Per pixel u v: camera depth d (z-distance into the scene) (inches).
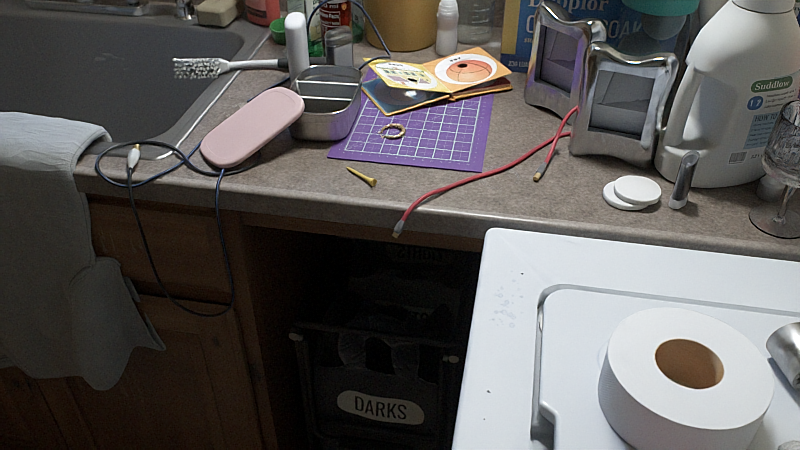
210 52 55.09
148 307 45.10
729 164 36.72
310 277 57.35
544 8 41.02
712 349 25.66
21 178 39.27
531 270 32.35
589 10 45.19
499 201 36.85
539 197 37.14
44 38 57.05
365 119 43.26
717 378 25.49
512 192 37.48
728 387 24.31
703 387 26.56
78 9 56.21
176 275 42.87
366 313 55.47
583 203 36.73
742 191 37.61
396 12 48.98
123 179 38.64
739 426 23.12
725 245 34.27
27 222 41.52
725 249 34.35
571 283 31.68
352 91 43.00
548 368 27.85
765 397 24.01
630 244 33.82
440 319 56.28
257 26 54.33
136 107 59.30
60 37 56.73
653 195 36.19
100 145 40.83
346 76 44.69
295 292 53.66
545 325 29.69
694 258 33.04
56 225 41.06
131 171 38.46
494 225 35.98
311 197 37.16
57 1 56.26
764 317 30.06
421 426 52.23
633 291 31.28
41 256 42.89
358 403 52.47
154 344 46.51
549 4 41.08
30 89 60.19
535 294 31.12
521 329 29.47
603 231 35.07
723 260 32.93
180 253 41.65
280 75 48.10
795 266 32.62
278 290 49.51
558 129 40.11
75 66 58.05
